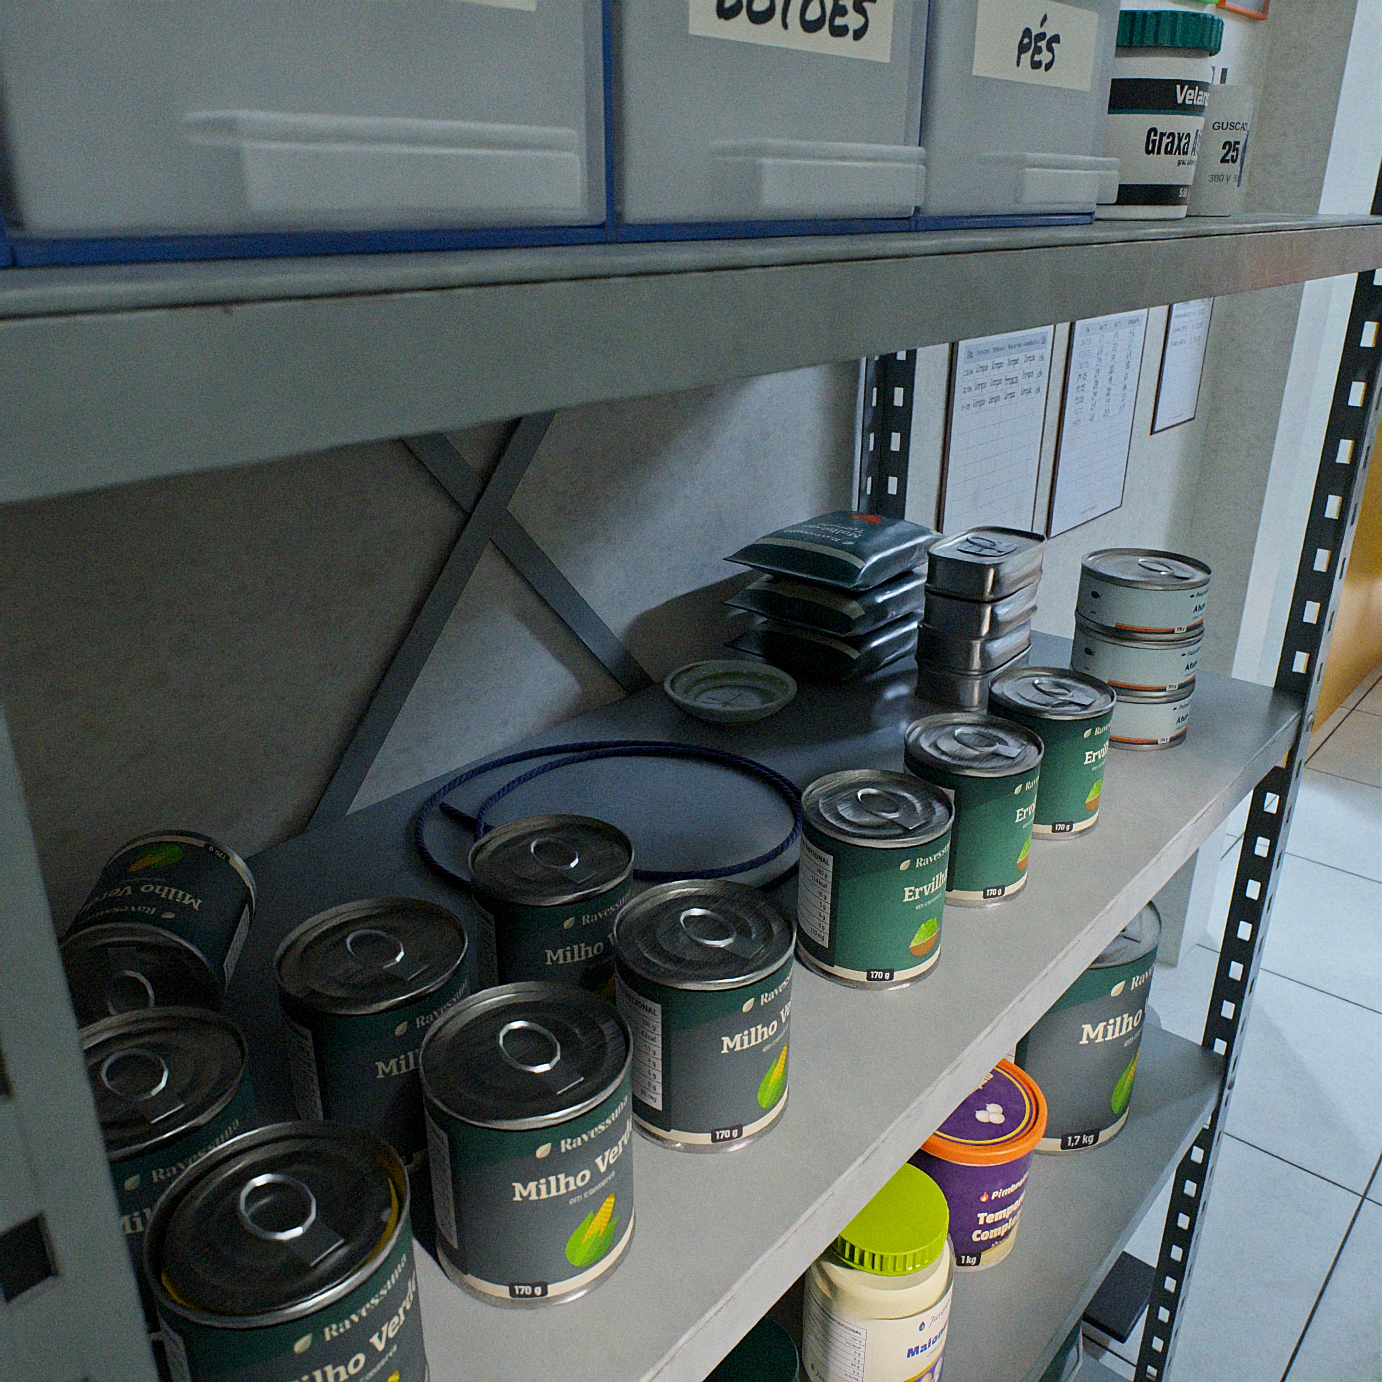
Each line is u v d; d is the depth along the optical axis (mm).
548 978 515
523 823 563
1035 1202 894
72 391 179
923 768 629
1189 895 2052
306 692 710
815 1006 565
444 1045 418
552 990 446
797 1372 638
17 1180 201
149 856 549
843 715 878
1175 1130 963
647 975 454
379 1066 445
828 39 358
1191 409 1734
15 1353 209
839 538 917
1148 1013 1377
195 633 647
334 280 207
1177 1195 1122
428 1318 408
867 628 912
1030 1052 907
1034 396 1337
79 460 182
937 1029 550
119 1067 407
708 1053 460
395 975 454
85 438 182
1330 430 855
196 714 659
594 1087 398
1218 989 1035
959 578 860
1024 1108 825
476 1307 412
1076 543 1543
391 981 451
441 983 448
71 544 586
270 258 247
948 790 622
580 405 259
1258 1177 1659
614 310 259
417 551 746
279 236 252
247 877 580
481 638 805
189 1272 330
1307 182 1639
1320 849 2489
